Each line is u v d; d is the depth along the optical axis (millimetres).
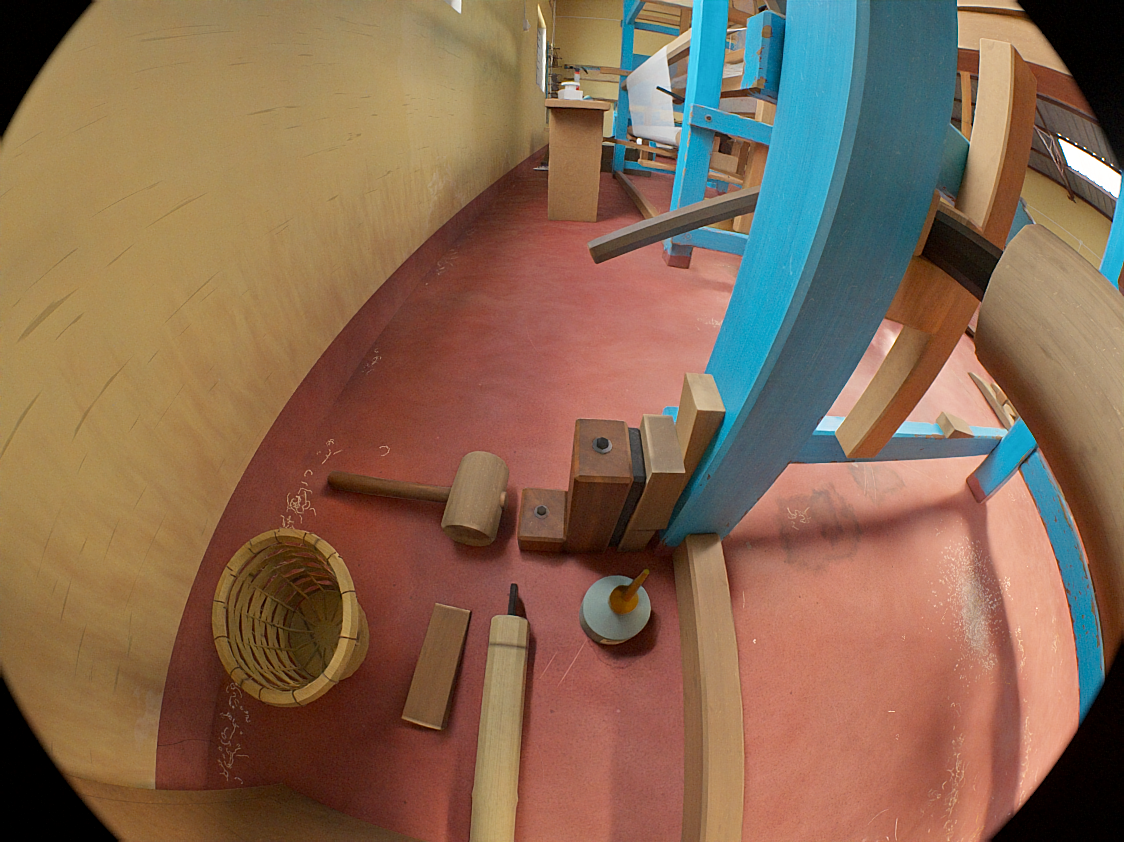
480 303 871
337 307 585
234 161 251
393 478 497
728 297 967
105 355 140
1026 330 52
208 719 171
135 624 131
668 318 846
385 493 449
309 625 319
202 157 198
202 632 230
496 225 1380
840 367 191
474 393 633
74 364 100
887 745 164
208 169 215
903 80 56
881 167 96
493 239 1240
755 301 210
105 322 134
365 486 451
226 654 187
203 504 284
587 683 312
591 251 312
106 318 134
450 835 163
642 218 1557
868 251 131
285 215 388
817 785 164
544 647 342
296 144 354
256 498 388
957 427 341
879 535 412
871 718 207
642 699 295
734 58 892
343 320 612
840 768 170
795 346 184
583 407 615
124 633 110
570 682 312
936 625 267
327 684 200
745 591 381
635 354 730
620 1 3127
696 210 273
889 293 145
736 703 226
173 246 205
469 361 699
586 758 246
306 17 216
